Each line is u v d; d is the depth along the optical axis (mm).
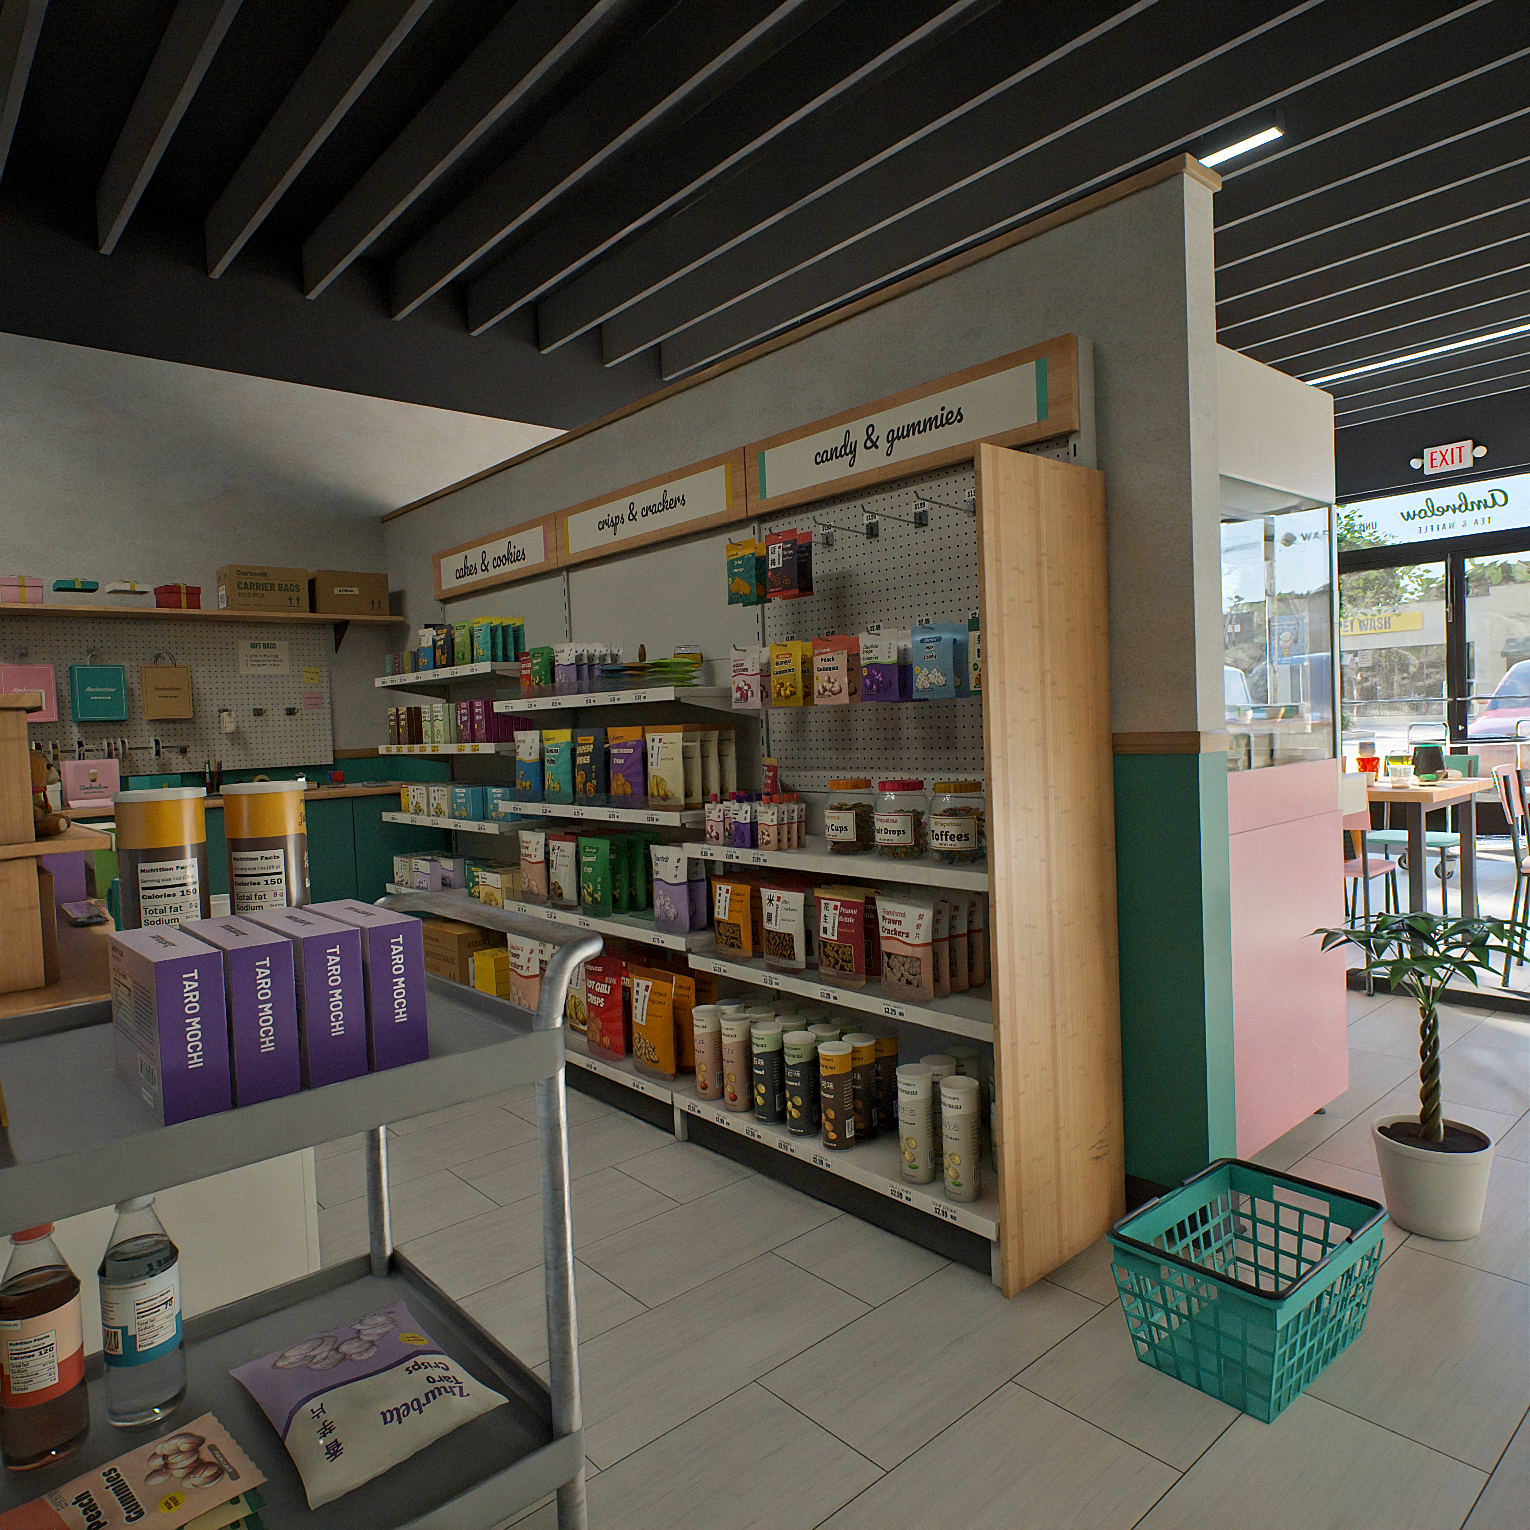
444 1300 1109
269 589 4529
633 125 3562
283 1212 1522
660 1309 2000
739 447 2954
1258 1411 1635
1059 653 2093
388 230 4801
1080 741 2144
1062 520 2100
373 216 4225
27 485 4174
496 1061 840
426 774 4910
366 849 4473
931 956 2225
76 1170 651
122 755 4266
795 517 2848
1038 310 2316
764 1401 1718
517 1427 931
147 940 823
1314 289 5390
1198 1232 1951
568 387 5815
